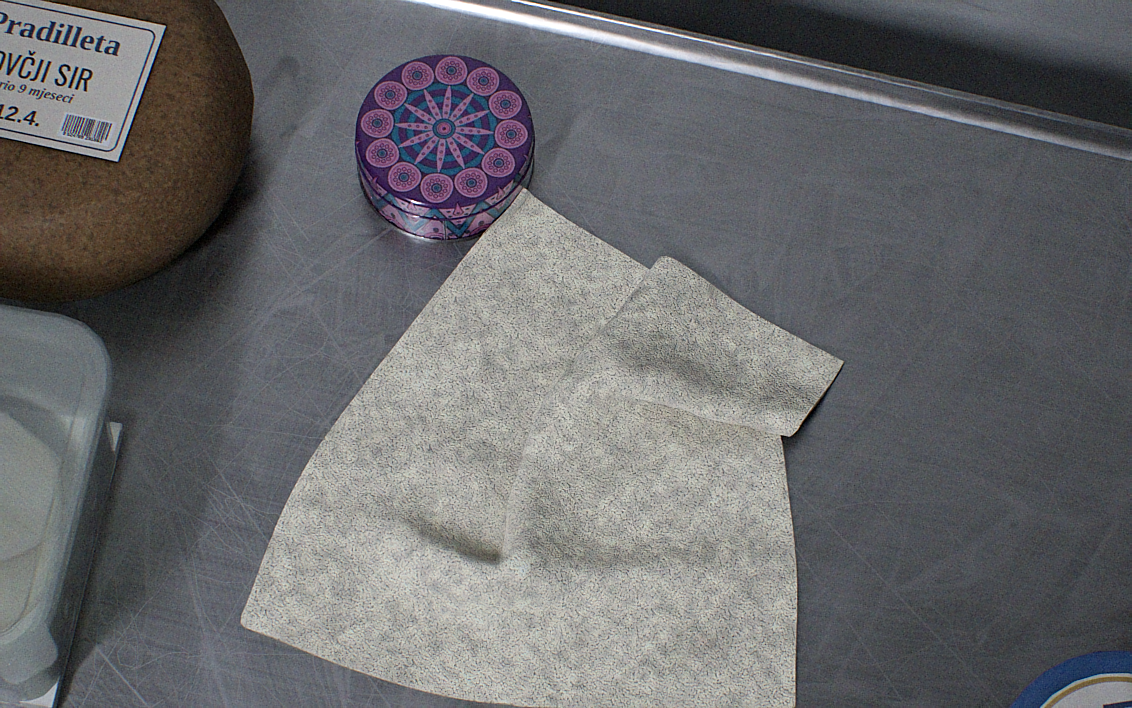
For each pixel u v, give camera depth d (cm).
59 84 122.5
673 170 129.8
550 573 119.8
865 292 127.4
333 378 125.3
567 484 122.9
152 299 126.7
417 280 127.3
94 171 120.8
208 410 124.6
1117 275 128.0
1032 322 127.0
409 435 123.9
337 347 125.9
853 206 129.2
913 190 129.6
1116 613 121.4
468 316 126.3
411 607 120.7
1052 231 128.9
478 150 126.1
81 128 121.6
